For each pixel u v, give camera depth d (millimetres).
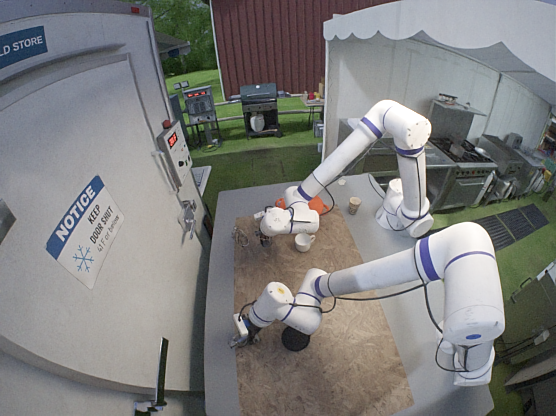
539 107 1921
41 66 217
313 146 4023
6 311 112
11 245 168
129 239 626
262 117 4261
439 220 2403
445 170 2036
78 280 356
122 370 398
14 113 155
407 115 587
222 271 1089
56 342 217
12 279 153
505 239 1984
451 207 2319
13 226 179
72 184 375
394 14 618
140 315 593
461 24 335
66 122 333
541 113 2005
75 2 223
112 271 506
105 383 305
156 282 756
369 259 1099
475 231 316
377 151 1802
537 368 504
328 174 859
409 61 1780
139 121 712
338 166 838
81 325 318
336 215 1367
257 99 3801
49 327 215
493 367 934
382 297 499
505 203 2536
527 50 170
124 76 564
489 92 1932
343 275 620
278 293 666
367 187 1579
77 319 312
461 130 2235
